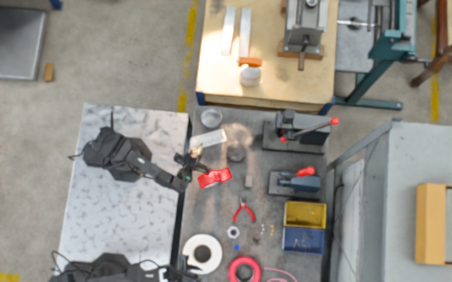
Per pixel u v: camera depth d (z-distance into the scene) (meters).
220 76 2.203
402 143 1.477
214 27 2.247
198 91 2.161
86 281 1.725
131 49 3.175
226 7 2.266
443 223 1.358
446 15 2.767
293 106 2.313
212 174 2.082
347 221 2.015
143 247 2.170
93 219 2.191
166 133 2.267
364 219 1.671
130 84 3.130
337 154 3.054
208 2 2.270
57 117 3.087
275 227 2.128
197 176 2.168
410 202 1.443
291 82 2.200
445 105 3.118
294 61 2.218
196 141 2.195
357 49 2.674
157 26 3.206
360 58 2.664
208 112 2.221
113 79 3.136
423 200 1.391
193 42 3.186
